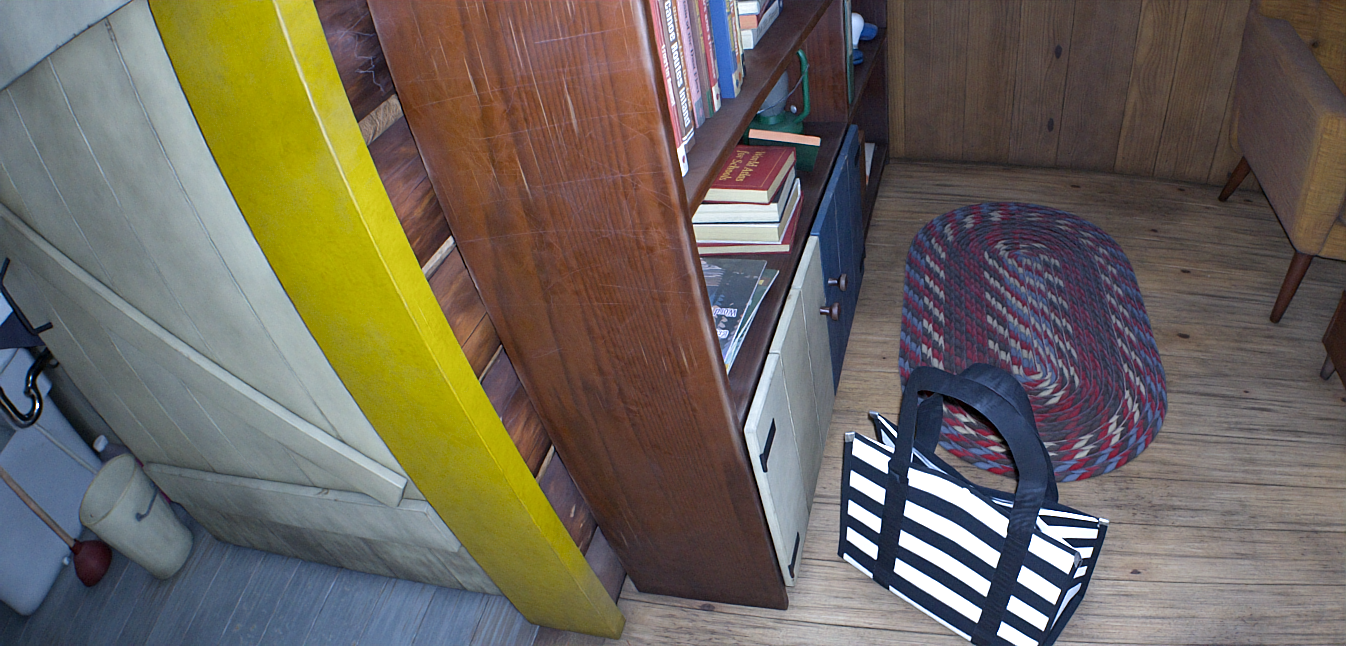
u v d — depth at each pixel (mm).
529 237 668
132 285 645
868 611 1229
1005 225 2020
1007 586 1077
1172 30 1886
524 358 804
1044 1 1872
